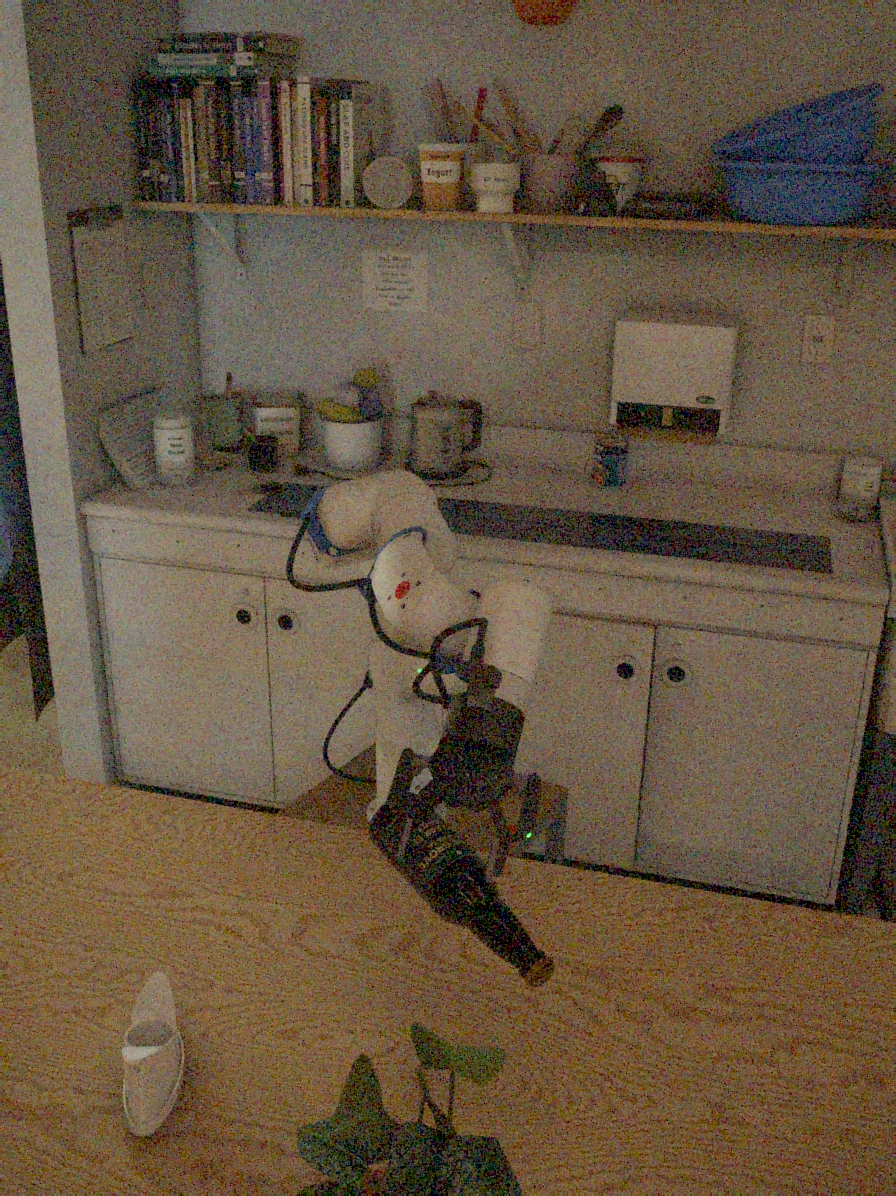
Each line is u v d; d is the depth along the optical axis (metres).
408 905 1.352
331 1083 1.101
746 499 2.884
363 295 3.108
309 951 1.275
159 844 1.457
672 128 2.750
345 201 2.764
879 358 2.807
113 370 2.882
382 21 2.843
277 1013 1.187
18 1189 0.985
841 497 2.848
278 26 2.915
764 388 2.907
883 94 2.601
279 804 3.004
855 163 2.601
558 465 3.106
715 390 2.755
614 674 2.582
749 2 2.609
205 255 3.191
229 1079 1.104
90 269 2.721
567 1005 1.202
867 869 2.622
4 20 2.400
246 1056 1.131
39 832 1.477
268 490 2.888
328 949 1.279
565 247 2.918
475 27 2.789
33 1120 1.054
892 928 1.320
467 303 3.038
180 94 2.784
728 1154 1.029
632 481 3.012
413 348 3.123
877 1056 1.139
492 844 1.080
